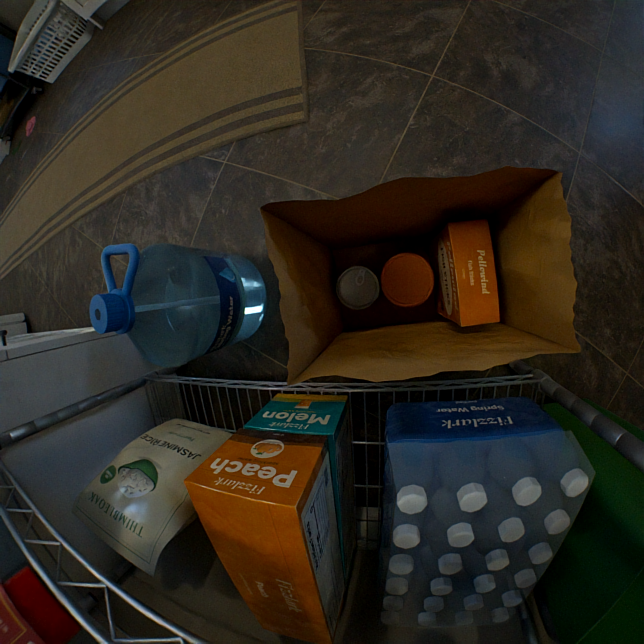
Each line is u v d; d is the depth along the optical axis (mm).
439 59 414
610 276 398
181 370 719
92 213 754
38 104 872
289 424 341
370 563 459
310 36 472
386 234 461
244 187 585
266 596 239
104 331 294
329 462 310
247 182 582
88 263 791
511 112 401
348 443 419
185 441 429
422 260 421
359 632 291
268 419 359
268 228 242
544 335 248
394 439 297
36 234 928
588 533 198
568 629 152
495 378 391
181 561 445
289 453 275
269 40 494
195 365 700
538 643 167
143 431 574
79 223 787
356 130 501
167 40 570
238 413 687
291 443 297
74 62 729
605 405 434
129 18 596
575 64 311
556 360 465
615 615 151
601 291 411
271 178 566
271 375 641
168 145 620
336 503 327
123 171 680
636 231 355
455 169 466
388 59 445
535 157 409
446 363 251
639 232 352
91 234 767
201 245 638
